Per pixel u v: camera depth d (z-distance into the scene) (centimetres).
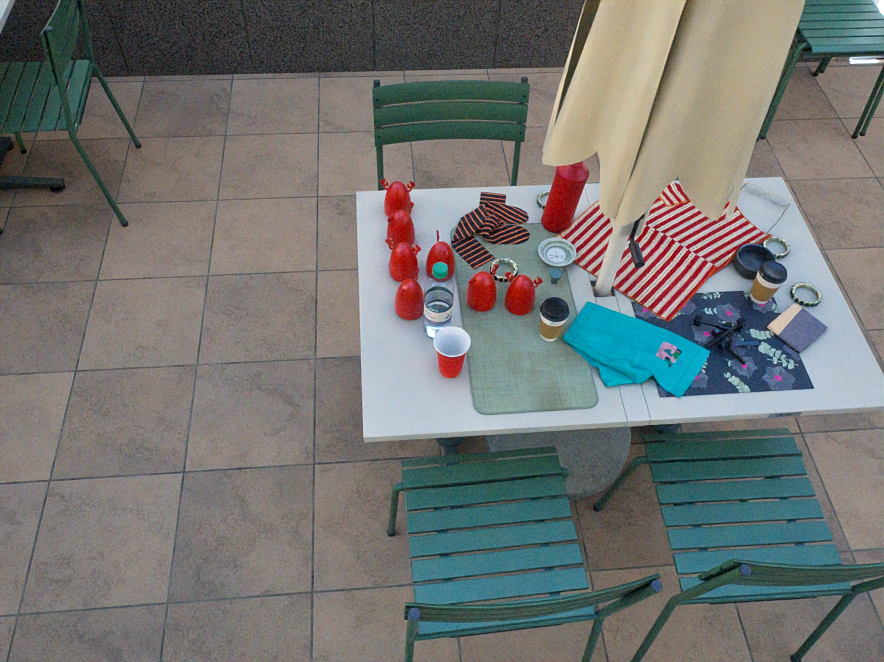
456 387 169.3
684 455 195.1
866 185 326.3
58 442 240.1
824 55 306.6
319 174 317.8
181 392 252.5
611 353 174.7
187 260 286.9
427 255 192.4
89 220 297.3
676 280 190.1
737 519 185.2
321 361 261.9
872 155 338.3
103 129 329.7
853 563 226.0
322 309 275.4
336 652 205.8
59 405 247.9
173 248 290.3
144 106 339.9
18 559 217.6
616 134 134.9
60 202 302.6
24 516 225.2
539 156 329.6
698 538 182.0
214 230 296.8
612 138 137.3
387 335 177.1
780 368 175.3
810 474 243.0
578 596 135.3
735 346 178.6
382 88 220.9
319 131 334.1
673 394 170.0
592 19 132.7
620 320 181.6
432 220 199.9
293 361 261.5
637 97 125.2
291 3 330.8
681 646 210.0
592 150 143.5
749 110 125.5
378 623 210.7
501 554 177.8
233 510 228.7
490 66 365.2
